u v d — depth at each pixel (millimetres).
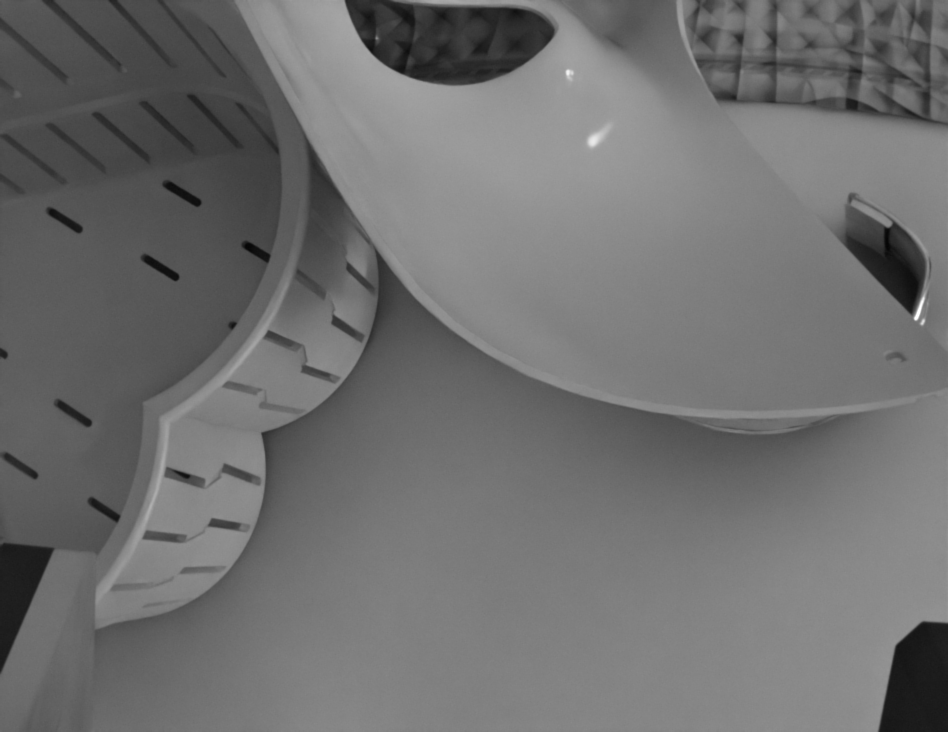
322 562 451
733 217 399
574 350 361
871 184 444
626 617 440
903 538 434
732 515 440
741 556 438
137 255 462
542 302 371
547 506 445
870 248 443
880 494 436
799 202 399
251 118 435
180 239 460
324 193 394
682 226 397
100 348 461
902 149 444
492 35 459
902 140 445
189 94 426
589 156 399
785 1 450
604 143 401
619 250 390
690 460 442
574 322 370
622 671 439
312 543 452
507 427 449
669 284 385
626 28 441
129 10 387
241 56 369
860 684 431
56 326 463
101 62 410
